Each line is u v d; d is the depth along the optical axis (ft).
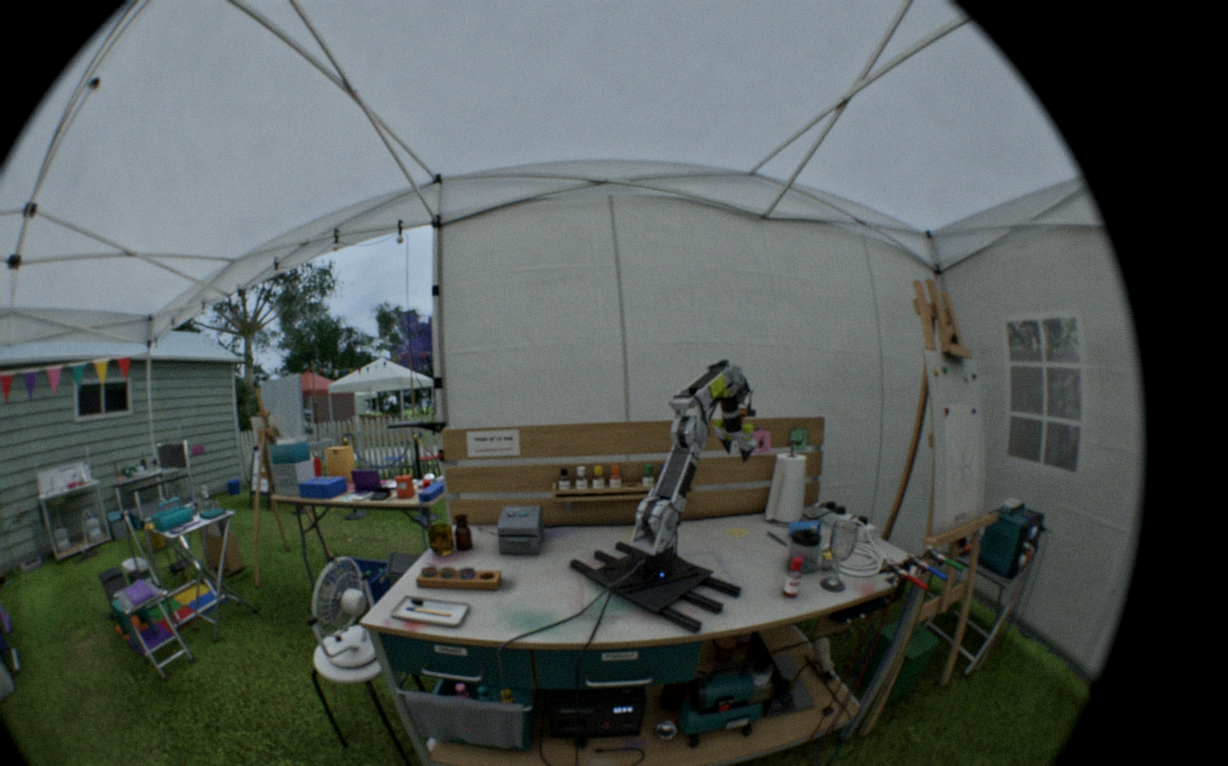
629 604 2.315
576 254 4.237
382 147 3.429
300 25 1.150
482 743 2.054
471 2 1.506
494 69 2.472
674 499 2.434
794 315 3.999
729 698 2.247
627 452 3.853
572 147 3.805
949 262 2.830
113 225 2.191
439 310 4.526
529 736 2.690
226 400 15.295
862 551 2.304
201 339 15.536
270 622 5.054
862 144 2.344
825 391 4.096
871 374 3.930
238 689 3.054
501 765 2.370
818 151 2.879
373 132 3.123
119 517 6.962
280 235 4.646
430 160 3.863
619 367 4.403
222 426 15.028
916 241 3.337
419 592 2.584
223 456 15.061
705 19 1.523
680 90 2.644
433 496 5.556
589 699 2.605
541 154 3.943
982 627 1.961
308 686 3.672
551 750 2.554
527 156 3.976
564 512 4.024
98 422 6.628
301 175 3.504
